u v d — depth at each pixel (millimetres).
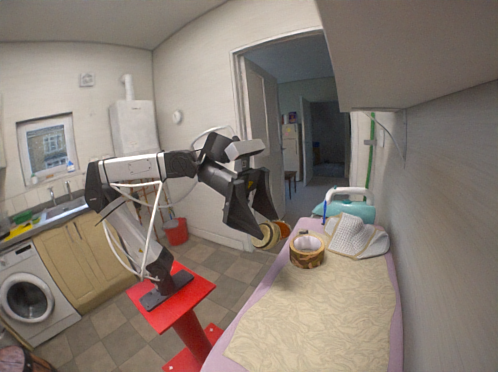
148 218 2085
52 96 925
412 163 353
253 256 1772
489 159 76
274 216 370
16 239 478
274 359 208
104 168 333
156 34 1466
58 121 1076
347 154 3970
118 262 1223
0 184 557
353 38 90
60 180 1133
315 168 5592
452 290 110
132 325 923
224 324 1013
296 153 3997
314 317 280
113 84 1492
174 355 746
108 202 354
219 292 1321
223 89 1456
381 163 735
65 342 541
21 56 482
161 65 1786
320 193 3342
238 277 1488
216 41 1334
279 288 374
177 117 1785
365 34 80
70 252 864
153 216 301
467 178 124
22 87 607
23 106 672
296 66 3060
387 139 611
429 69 98
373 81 186
